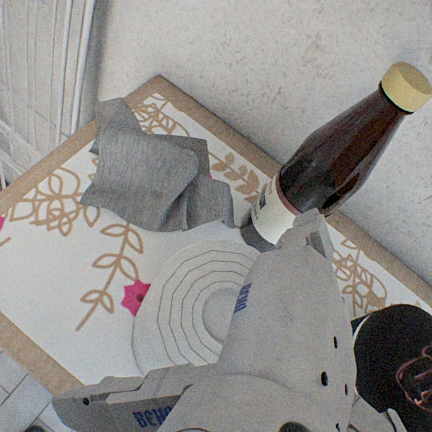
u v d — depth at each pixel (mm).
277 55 356
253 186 421
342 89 342
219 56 395
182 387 136
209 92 439
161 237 354
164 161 360
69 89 600
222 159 425
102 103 401
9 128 644
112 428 148
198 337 222
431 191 359
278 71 368
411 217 395
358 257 423
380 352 286
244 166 431
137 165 363
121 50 470
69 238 323
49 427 901
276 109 402
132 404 136
